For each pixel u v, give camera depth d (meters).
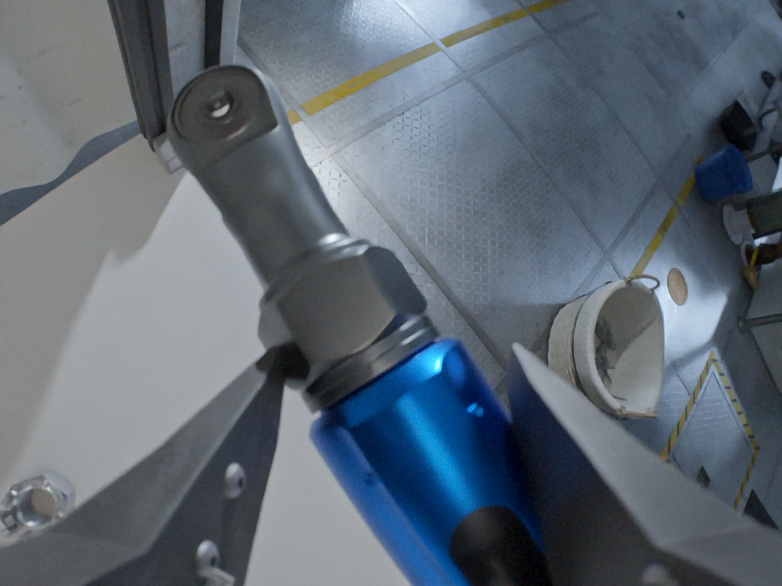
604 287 1.308
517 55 1.733
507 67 1.688
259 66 1.293
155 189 0.364
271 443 0.086
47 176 0.318
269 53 1.318
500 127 1.588
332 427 0.084
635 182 1.831
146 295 0.344
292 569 0.335
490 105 1.597
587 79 1.882
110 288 0.333
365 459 0.080
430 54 1.551
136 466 0.056
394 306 0.090
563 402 0.073
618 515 0.051
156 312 0.345
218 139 0.104
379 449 0.079
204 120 0.105
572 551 0.064
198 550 0.055
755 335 2.002
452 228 1.411
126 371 0.325
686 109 2.243
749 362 1.959
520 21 1.811
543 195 1.588
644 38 2.271
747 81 2.874
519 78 1.698
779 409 2.020
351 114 1.373
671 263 1.811
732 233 2.103
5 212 0.497
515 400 0.091
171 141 0.106
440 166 1.448
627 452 0.060
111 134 0.571
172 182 0.371
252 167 0.098
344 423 0.082
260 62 1.297
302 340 0.087
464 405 0.083
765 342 1.969
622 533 0.050
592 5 2.126
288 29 1.363
